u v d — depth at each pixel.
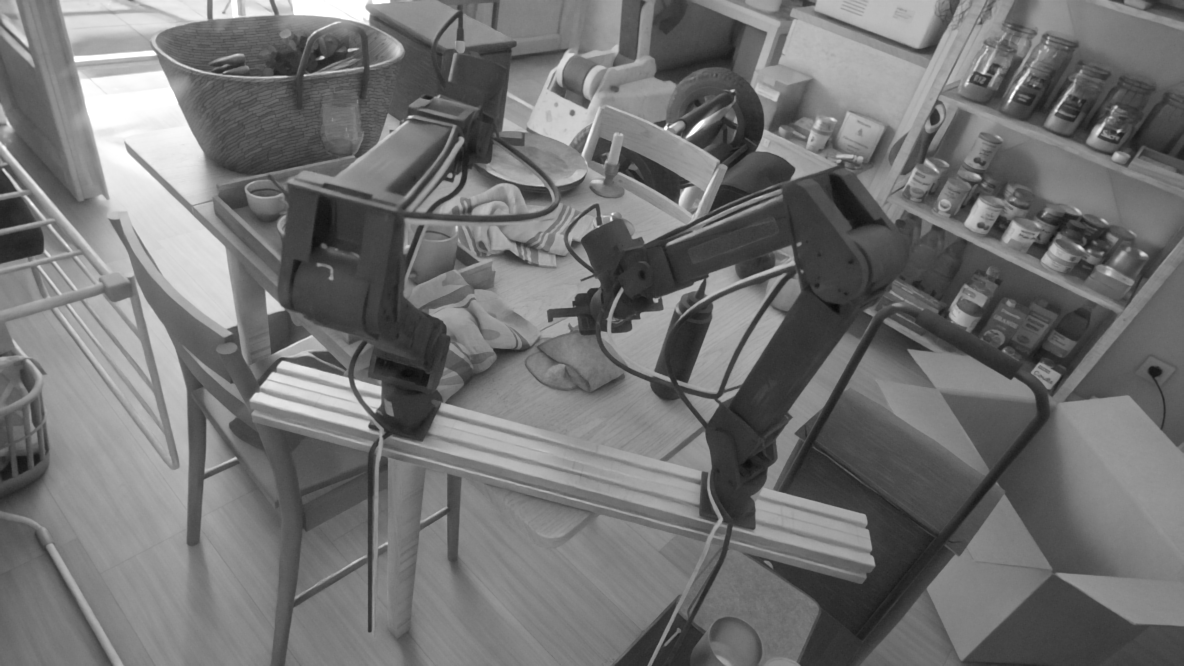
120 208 2.437
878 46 2.575
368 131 1.458
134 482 1.635
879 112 2.654
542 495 0.888
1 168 0.917
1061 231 2.211
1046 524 1.918
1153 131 2.131
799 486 1.329
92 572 1.458
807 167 2.920
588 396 1.057
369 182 0.578
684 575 1.716
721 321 1.276
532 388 1.048
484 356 1.016
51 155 2.437
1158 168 1.879
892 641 1.683
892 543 1.221
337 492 1.207
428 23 1.576
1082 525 1.809
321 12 3.213
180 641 1.386
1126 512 1.696
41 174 2.504
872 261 0.623
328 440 0.897
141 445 1.715
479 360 1.013
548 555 1.688
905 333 2.494
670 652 1.055
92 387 1.823
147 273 0.957
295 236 0.558
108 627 1.382
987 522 1.514
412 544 1.289
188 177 1.314
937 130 2.367
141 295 2.121
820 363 0.740
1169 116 2.095
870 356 2.592
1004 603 1.564
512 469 0.871
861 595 1.307
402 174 0.602
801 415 2.261
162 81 3.243
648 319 1.238
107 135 2.790
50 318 1.981
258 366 1.368
